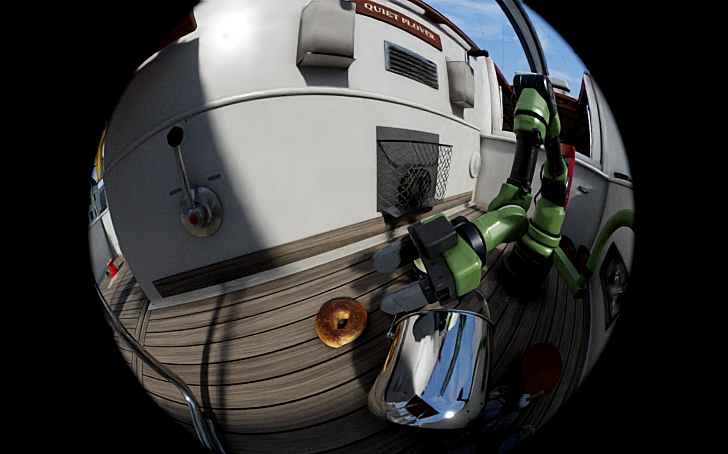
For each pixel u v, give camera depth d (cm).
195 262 28.8
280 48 21.1
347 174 43.8
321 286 38.8
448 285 13.9
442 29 34.4
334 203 45.1
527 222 13.3
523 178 12.7
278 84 25.8
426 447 6.1
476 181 86.3
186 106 15.8
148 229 17.8
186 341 16.7
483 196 84.6
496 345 19.6
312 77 28.7
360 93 35.4
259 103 25.8
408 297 15.5
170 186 20.2
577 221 32.9
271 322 28.3
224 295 32.5
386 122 43.3
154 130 11.8
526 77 8.5
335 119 36.2
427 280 15.3
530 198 13.1
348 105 36.1
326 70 29.3
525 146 12.0
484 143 73.6
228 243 33.2
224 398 10.1
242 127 26.2
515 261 31.0
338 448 7.4
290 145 33.6
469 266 13.3
